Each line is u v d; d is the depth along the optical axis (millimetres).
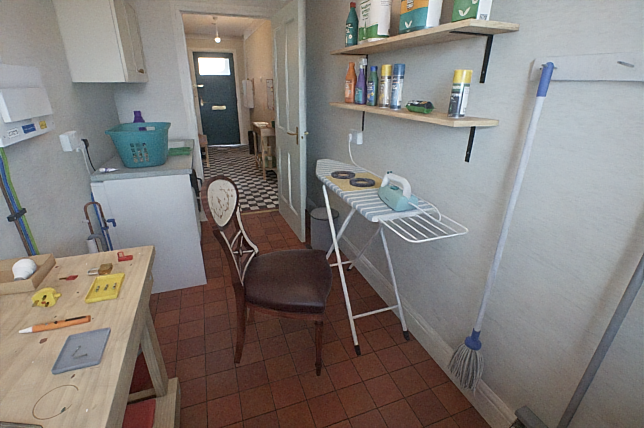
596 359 885
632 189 817
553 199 1020
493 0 1128
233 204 1635
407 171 1770
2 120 1008
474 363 1341
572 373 1026
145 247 1143
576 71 889
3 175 1095
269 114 5250
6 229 1105
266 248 2872
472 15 1054
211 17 4864
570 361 1028
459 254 1463
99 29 1810
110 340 727
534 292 1125
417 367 1675
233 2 2768
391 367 1674
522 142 1097
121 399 682
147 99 2820
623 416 896
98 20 1793
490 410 1370
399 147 1814
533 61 1022
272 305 1441
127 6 2186
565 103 947
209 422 1386
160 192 1994
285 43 2608
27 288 887
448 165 1458
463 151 1361
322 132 2978
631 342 859
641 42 760
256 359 1713
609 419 933
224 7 2745
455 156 1409
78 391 604
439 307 1651
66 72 1787
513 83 1100
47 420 549
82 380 627
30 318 789
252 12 2839
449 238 1514
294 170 2902
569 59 902
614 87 825
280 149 3273
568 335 1025
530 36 1020
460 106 1182
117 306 839
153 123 2315
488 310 1338
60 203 1530
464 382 1388
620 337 883
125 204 1948
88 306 837
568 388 1045
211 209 1367
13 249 1129
